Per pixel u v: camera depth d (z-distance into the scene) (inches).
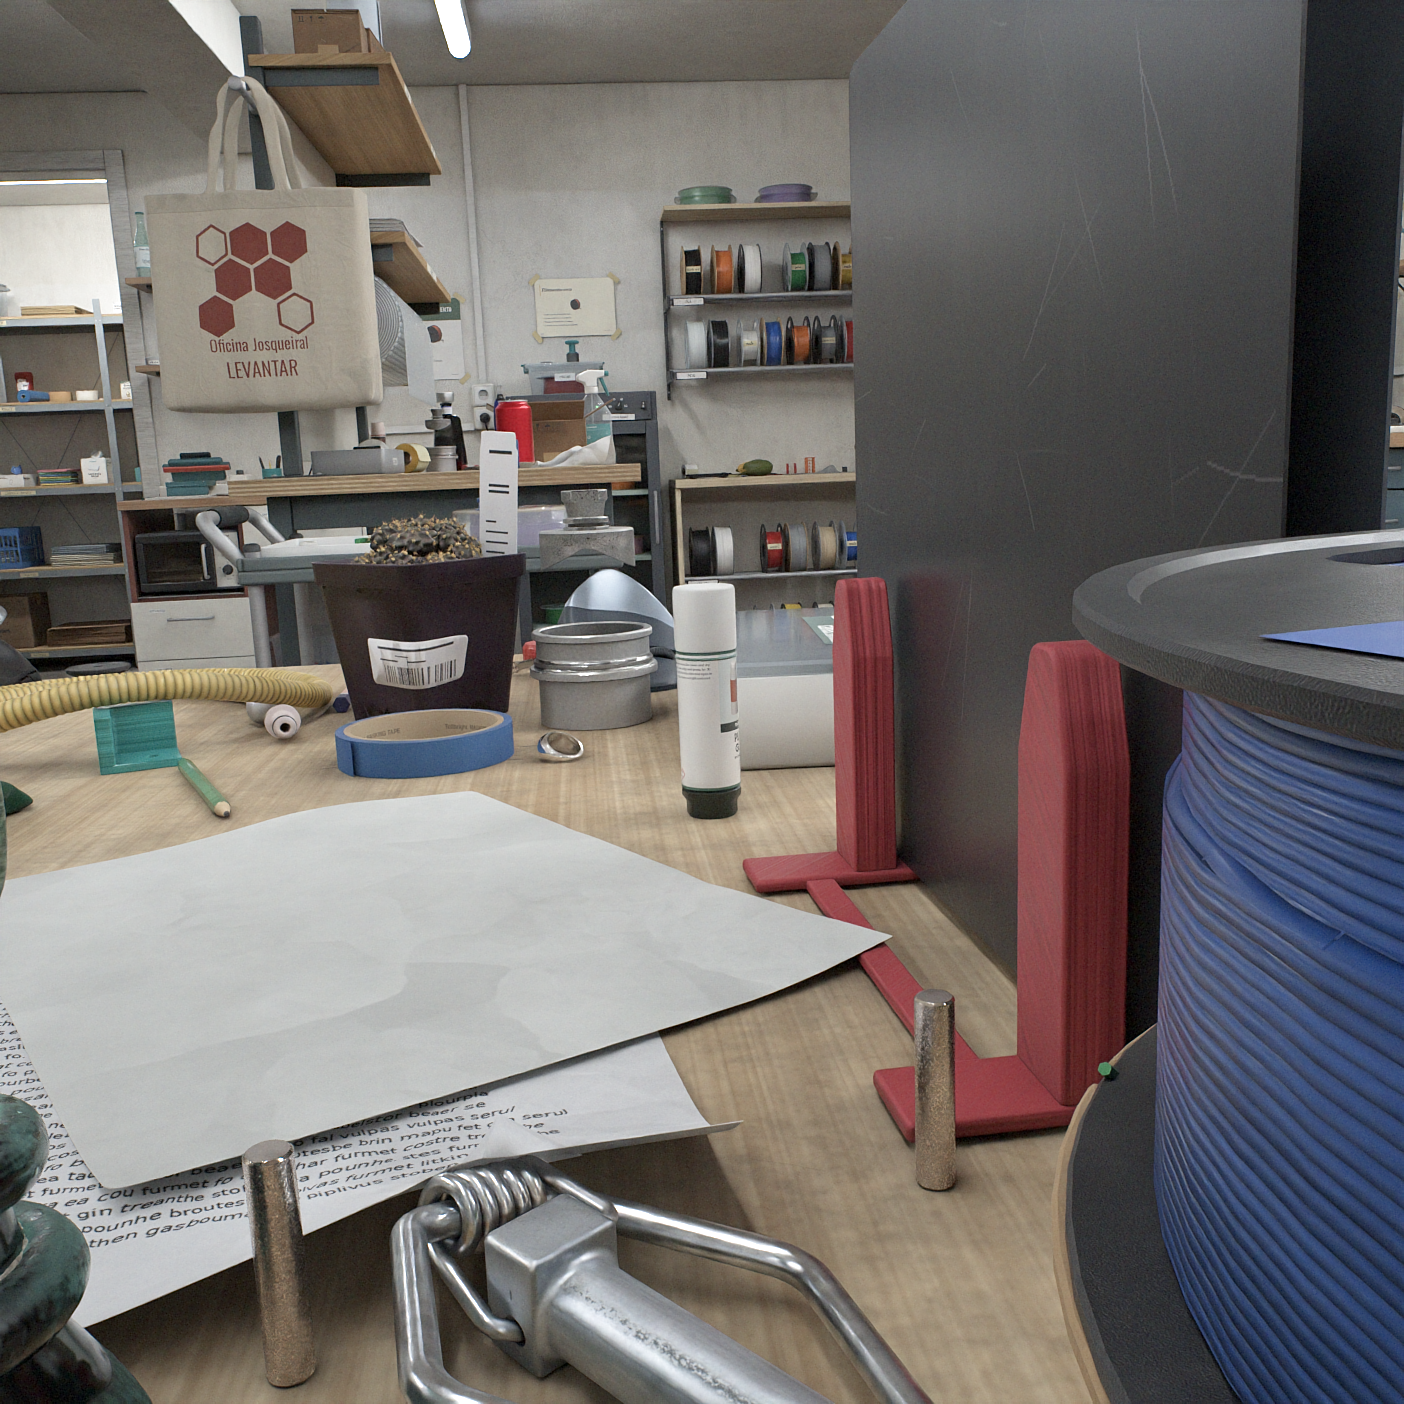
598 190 193.96
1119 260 10.66
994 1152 10.89
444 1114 11.78
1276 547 6.81
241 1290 9.45
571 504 29.07
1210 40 9.13
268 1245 8.21
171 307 82.42
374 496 90.27
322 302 82.17
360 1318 9.08
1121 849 10.77
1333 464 9.59
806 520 205.58
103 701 27.36
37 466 266.24
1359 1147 3.42
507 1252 8.39
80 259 260.01
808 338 193.13
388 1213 10.36
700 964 15.09
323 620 201.53
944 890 16.27
